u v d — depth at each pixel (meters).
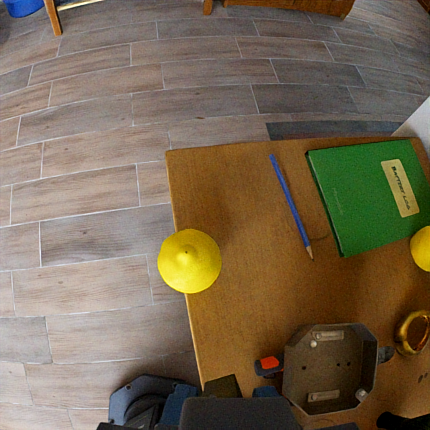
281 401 0.080
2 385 0.944
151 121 1.395
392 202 0.406
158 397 0.980
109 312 1.125
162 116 1.409
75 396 0.998
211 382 0.192
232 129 1.431
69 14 1.604
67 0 1.381
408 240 0.407
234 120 1.448
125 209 1.256
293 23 1.764
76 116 1.362
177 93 1.460
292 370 0.284
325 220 0.399
